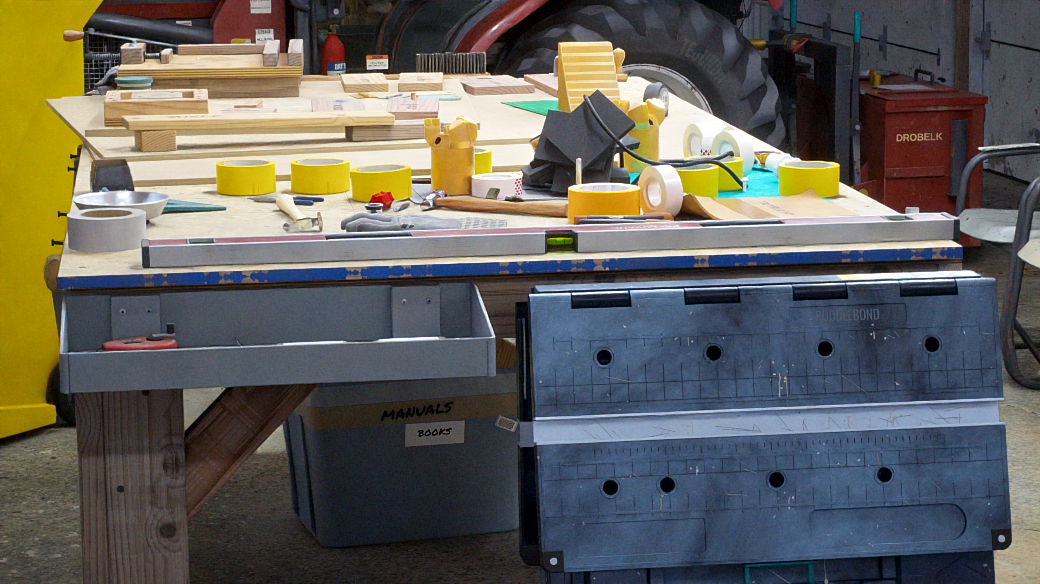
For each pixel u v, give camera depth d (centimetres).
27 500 603.8
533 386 352.5
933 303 361.0
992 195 1068.9
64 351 342.7
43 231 663.1
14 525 582.5
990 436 360.5
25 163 654.8
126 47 547.1
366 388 553.7
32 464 637.4
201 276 357.0
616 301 355.0
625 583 355.6
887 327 359.7
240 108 505.6
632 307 355.0
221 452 369.6
